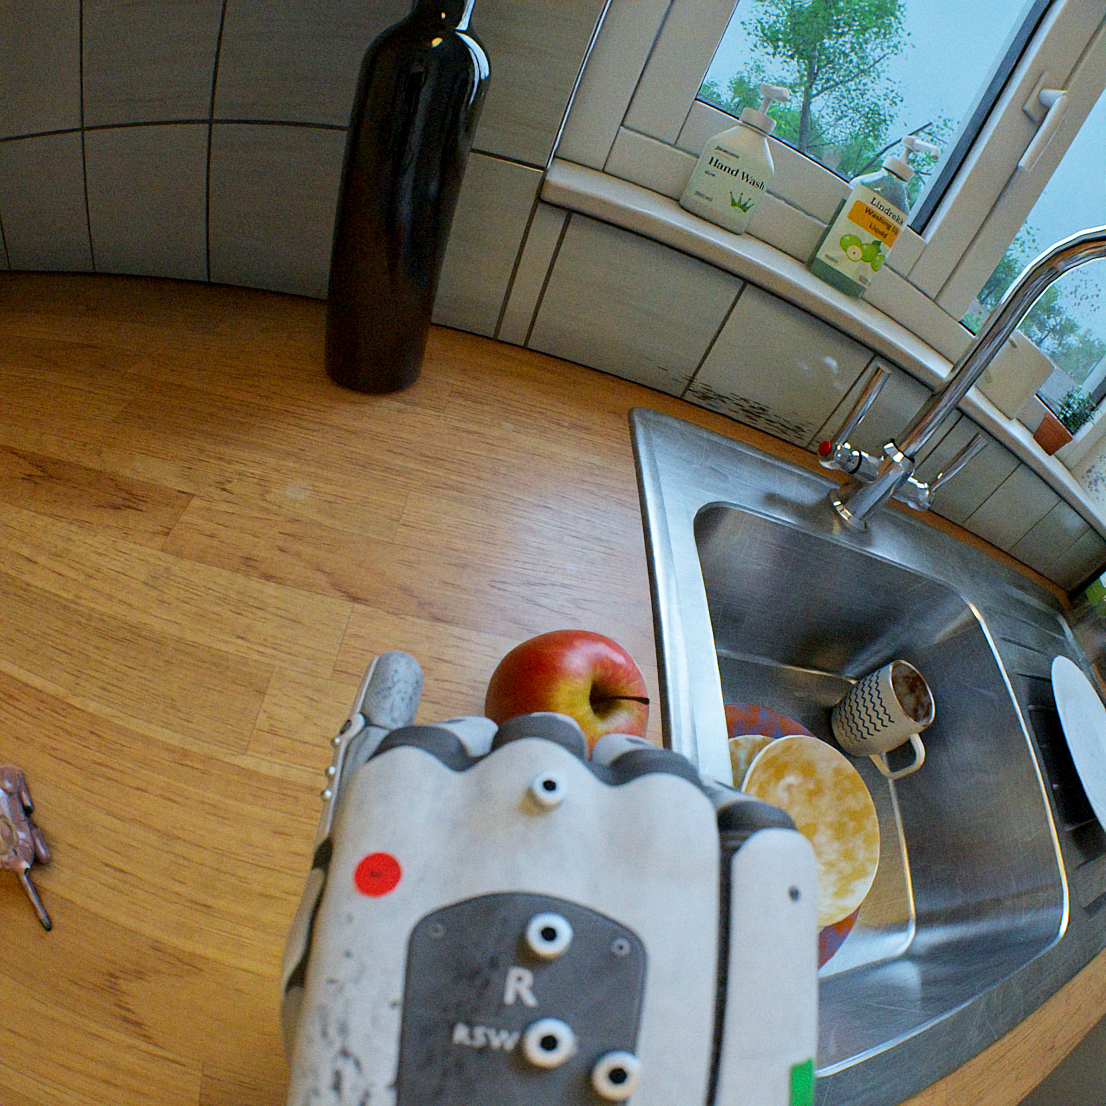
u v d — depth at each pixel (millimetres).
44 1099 53
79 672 155
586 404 389
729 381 425
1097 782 301
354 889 56
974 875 304
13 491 187
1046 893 225
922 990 197
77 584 176
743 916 53
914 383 394
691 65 336
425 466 291
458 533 266
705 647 263
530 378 390
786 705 476
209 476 239
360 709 117
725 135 344
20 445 205
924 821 386
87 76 188
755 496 377
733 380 424
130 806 135
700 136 396
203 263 347
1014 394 456
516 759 73
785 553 393
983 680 377
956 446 438
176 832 137
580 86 365
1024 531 518
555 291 376
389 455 288
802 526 374
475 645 227
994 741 343
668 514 326
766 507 373
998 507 494
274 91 242
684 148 409
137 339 292
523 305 387
